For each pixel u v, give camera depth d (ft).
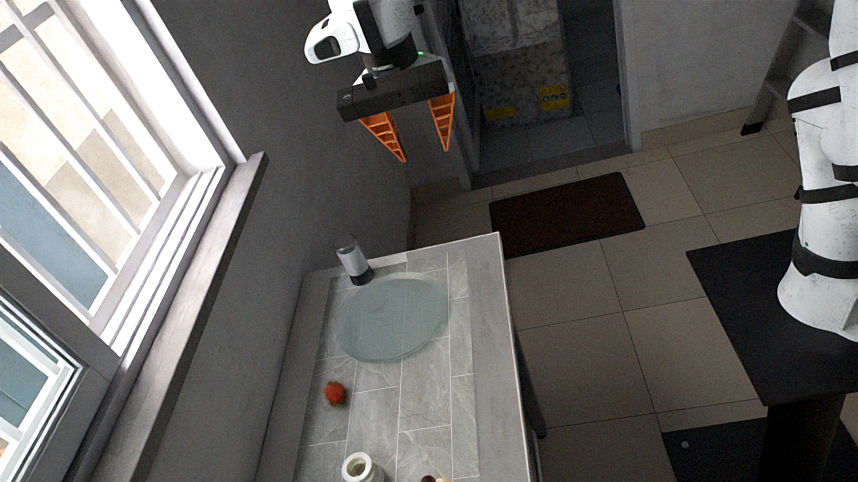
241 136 4.070
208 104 3.777
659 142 8.454
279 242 4.291
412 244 8.364
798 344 2.974
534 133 9.779
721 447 5.146
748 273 3.381
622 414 5.693
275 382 3.797
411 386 3.444
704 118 8.179
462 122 8.810
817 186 2.652
